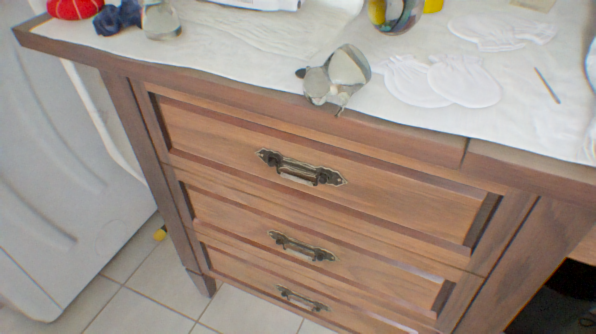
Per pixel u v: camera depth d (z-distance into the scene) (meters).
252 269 0.805
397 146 0.403
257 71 0.469
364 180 0.490
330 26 0.544
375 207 0.515
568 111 0.411
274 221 0.646
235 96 0.456
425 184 0.452
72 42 0.529
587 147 0.370
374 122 0.403
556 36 0.532
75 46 0.524
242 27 0.545
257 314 1.030
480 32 0.531
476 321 0.584
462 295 0.560
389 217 0.516
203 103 0.523
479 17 0.557
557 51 0.503
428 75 0.448
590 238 0.418
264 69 0.473
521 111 0.412
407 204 0.486
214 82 0.458
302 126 0.442
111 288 1.084
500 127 0.391
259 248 0.730
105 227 1.067
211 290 1.041
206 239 0.802
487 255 0.484
